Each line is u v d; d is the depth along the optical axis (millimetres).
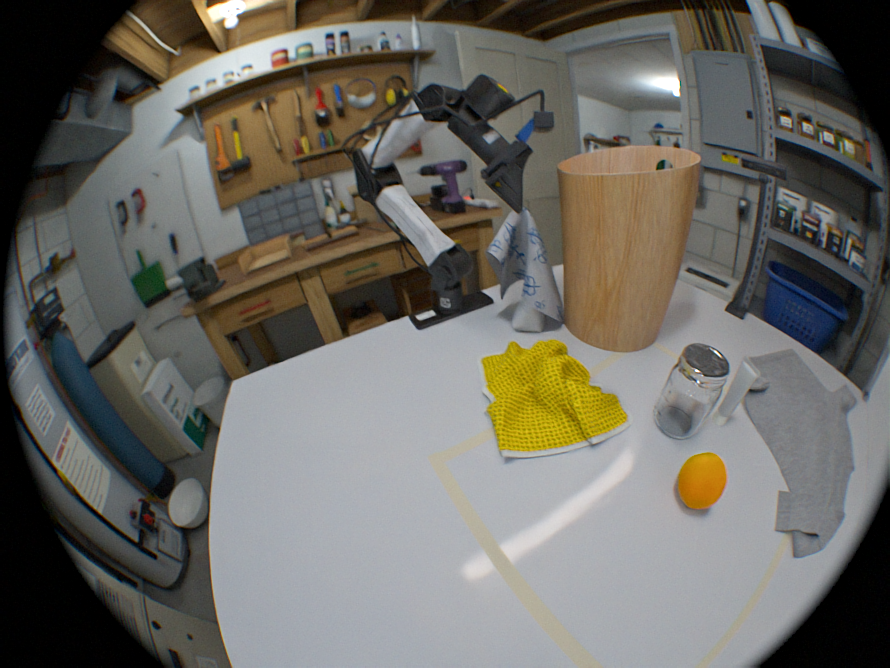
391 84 1189
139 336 929
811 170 397
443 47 1191
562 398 348
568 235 441
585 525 231
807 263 604
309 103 1044
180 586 358
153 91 450
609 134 3518
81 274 541
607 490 261
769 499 152
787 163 520
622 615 130
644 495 241
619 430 325
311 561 210
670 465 262
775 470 178
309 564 206
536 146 1623
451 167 1092
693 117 891
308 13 721
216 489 273
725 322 477
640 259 356
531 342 526
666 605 119
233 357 966
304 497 286
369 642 133
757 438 234
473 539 240
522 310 534
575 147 1782
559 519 245
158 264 921
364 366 520
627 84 2139
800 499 112
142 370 892
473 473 313
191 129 760
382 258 1129
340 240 1062
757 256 696
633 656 81
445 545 236
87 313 612
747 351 384
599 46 1111
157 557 317
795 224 539
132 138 514
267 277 890
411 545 237
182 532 588
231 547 199
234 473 305
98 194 481
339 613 159
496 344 535
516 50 1209
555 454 319
